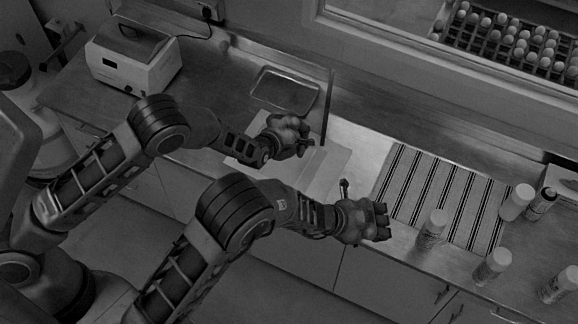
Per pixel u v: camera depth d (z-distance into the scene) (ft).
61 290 4.298
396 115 7.241
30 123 2.071
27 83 8.033
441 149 6.978
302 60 7.376
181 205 8.412
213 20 7.709
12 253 3.934
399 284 7.087
